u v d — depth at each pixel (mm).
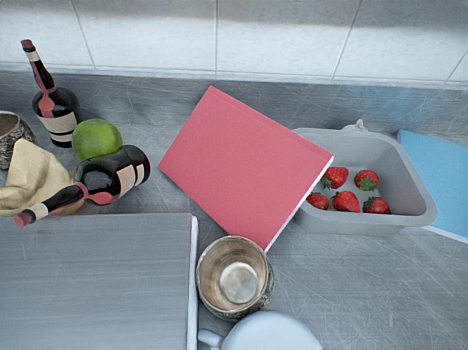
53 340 198
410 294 309
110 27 386
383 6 368
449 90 439
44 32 391
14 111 465
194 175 371
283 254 334
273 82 426
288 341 200
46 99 382
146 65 430
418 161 443
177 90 436
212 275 295
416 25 386
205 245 337
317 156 297
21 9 368
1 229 256
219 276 302
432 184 410
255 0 361
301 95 445
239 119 357
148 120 482
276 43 405
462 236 352
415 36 398
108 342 199
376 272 325
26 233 254
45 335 200
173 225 268
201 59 423
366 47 410
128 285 227
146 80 422
